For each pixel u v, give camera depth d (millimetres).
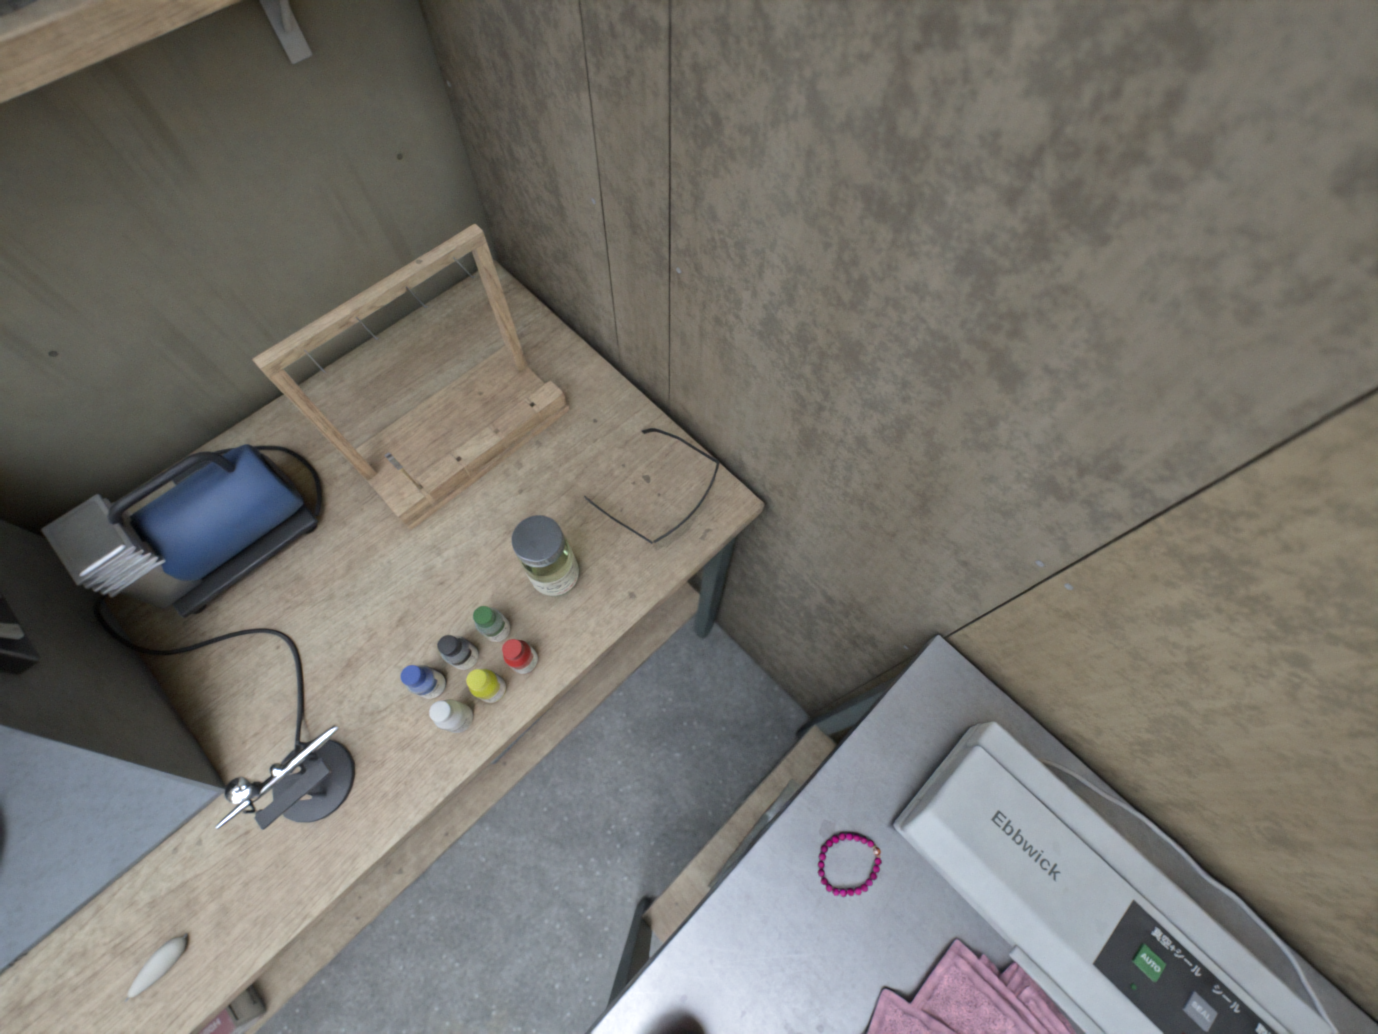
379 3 705
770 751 1532
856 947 655
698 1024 625
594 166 684
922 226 437
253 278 810
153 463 884
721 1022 626
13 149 579
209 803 729
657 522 888
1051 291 399
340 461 909
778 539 981
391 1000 1317
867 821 701
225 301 805
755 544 1068
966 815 642
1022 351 443
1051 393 448
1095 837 642
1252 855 624
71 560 686
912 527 687
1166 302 354
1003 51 333
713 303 688
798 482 812
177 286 753
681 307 742
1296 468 361
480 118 802
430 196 909
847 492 739
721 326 706
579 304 954
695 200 597
